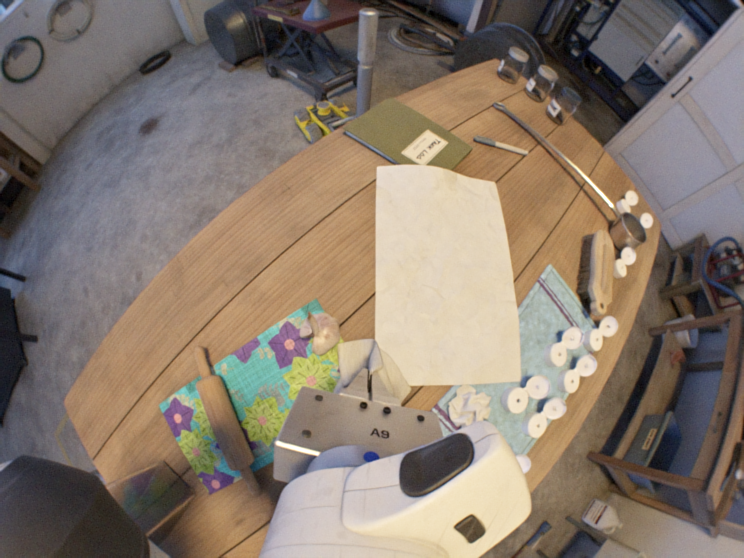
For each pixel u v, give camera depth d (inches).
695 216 44.24
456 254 16.92
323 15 34.68
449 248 16.97
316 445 5.85
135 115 59.38
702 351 41.82
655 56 35.89
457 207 17.53
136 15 43.30
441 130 18.19
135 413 14.13
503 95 20.67
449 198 17.46
